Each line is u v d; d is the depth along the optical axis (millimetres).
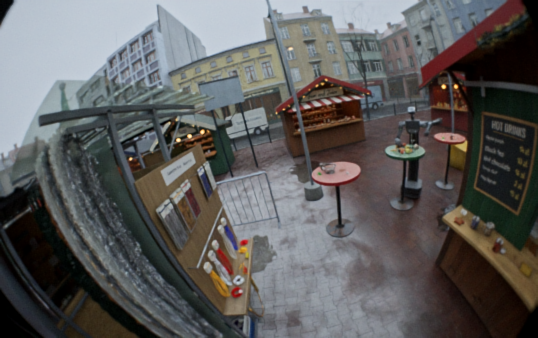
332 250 2272
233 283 1175
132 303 537
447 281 1011
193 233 946
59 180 313
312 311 1481
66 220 402
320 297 1626
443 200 2158
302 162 6218
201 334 698
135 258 526
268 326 1415
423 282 1205
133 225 635
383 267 1680
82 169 396
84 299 697
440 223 1796
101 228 428
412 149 2242
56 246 506
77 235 398
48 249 1167
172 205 824
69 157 347
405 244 1831
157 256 695
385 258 1788
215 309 869
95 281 533
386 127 7950
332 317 1337
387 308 1171
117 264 460
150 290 543
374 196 3138
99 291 591
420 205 2357
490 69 407
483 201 690
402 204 2552
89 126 404
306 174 5130
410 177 2738
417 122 2186
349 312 1322
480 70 507
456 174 2553
